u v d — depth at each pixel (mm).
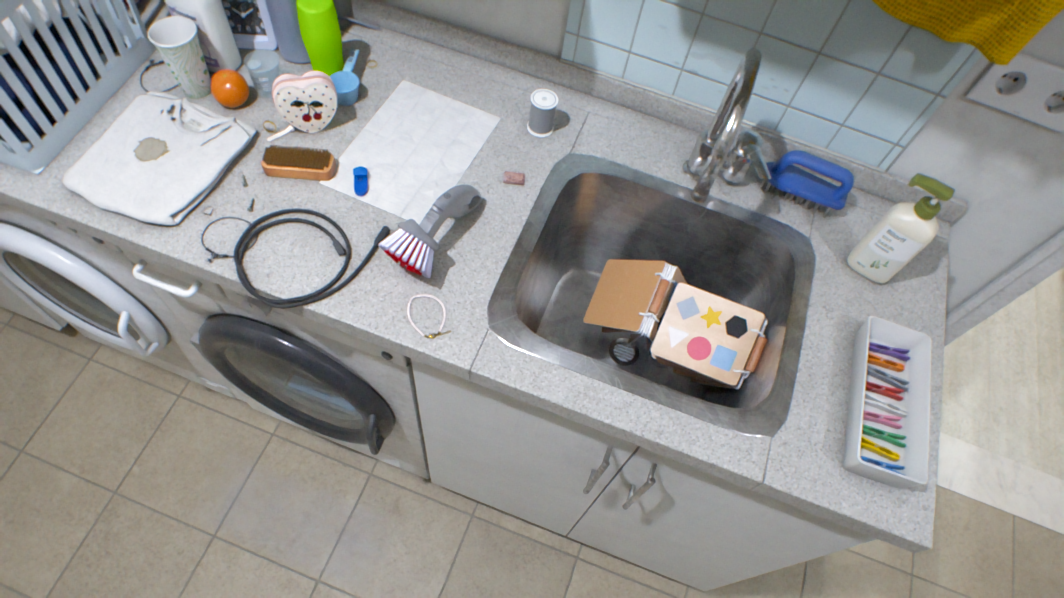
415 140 1025
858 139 998
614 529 1366
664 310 1036
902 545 830
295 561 1593
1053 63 801
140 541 1578
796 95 974
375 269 911
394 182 983
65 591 1512
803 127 1017
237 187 954
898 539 818
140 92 1023
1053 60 798
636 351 1168
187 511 1620
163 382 1765
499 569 1629
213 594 1542
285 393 1498
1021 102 852
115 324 1517
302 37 999
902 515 821
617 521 1306
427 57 1116
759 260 1055
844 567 1711
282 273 895
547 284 1158
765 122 1035
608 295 1106
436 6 1079
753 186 1049
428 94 1074
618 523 1316
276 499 1654
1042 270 1073
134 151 943
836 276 983
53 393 1722
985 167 962
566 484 1216
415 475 1715
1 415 1682
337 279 892
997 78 838
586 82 1088
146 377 1767
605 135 1069
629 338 1181
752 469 830
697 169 1027
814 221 1028
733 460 833
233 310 1117
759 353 980
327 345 1097
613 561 1664
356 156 999
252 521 1625
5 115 909
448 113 1058
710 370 995
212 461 1682
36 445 1657
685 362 1002
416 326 877
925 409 847
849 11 839
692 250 1106
